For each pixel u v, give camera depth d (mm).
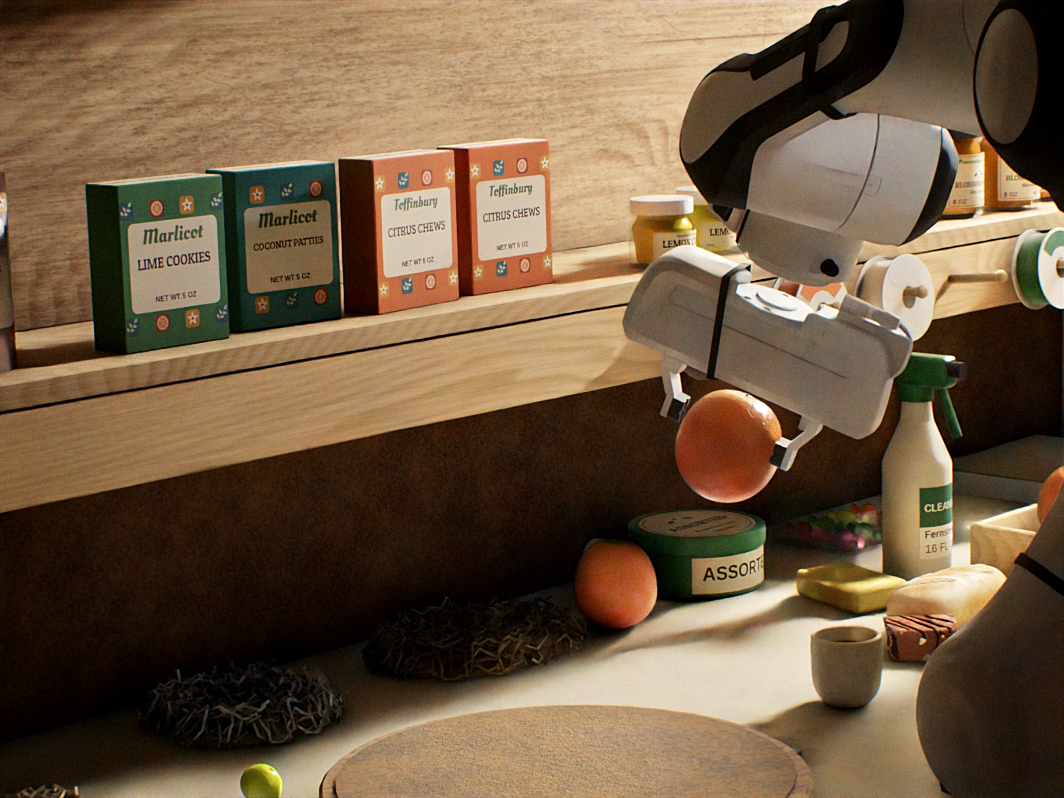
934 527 2445
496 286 2170
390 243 2056
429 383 2058
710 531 2455
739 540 2437
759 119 1590
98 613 2105
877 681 2071
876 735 2003
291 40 2189
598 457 2533
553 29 2420
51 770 1977
